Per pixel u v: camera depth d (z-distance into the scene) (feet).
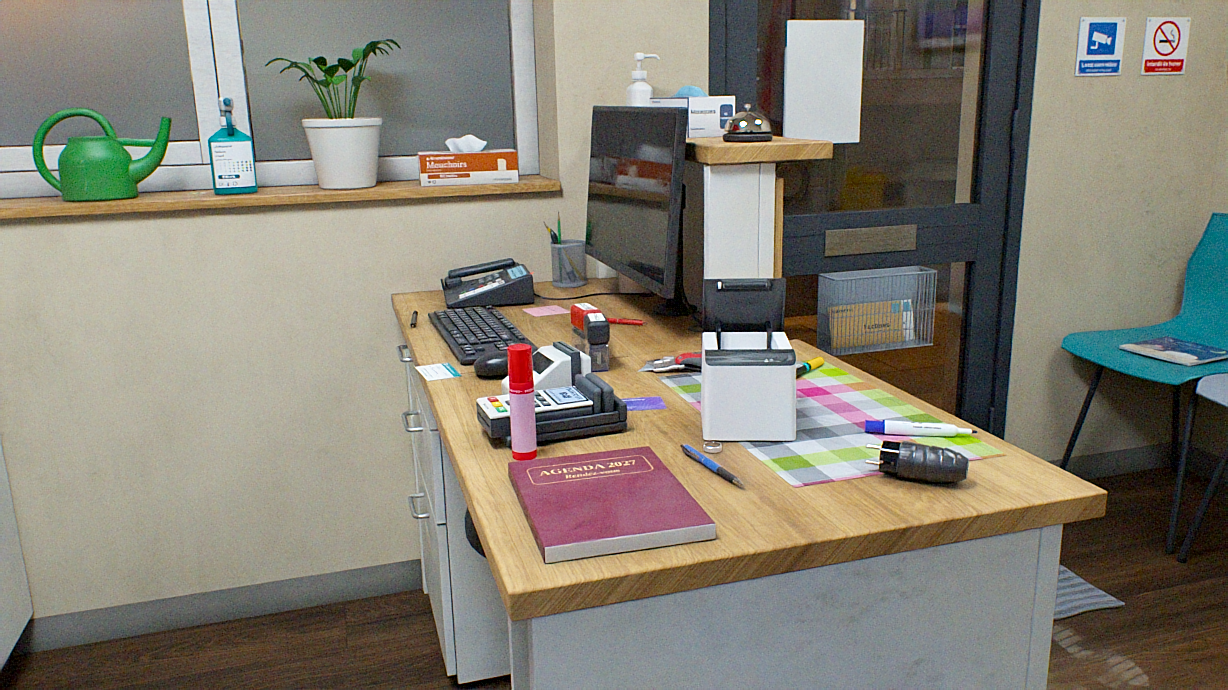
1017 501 3.261
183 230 6.507
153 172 6.966
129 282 6.482
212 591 7.124
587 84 7.093
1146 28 8.425
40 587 6.763
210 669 6.591
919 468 3.384
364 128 6.752
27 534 6.657
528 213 7.184
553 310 6.306
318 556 7.311
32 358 6.412
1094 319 9.015
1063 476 3.461
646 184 5.531
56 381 6.488
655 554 2.942
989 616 3.319
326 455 7.151
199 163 7.053
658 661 2.957
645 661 2.943
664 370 4.847
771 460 3.663
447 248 7.064
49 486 6.627
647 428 4.052
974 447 3.750
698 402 4.369
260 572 7.206
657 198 5.354
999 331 8.745
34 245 6.263
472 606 6.155
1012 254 8.577
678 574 2.887
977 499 3.284
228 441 6.916
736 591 2.983
